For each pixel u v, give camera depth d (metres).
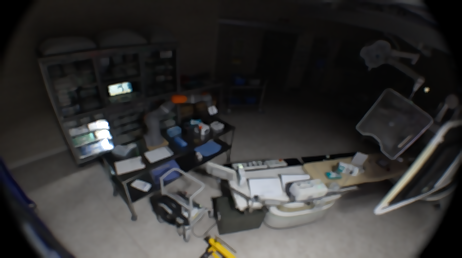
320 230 2.735
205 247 2.409
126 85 3.267
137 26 3.436
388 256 2.382
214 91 6.476
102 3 2.874
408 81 6.095
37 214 2.406
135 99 3.262
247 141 4.422
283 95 6.951
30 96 2.791
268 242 2.537
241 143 4.337
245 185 2.368
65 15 2.613
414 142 5.121
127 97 3.235
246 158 3.934
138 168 2.316
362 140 4.877
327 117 5.838
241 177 2.262
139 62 3.075
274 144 4.426
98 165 3.368
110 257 2.144
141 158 2.464
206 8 4.172
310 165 2.677
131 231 2.466
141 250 2.277
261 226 2.733
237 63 6.101
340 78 7.444
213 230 2.619
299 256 2.395
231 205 2.480
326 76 7.243
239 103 5.481
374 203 3.212
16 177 2.844
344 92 7.902
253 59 6.143
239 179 2.321
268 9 5.442
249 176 2.498
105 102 3.014
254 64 6.185
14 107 2.677
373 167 2.750
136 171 2.279
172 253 2.298
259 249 2.447
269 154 4.111
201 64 4.853
